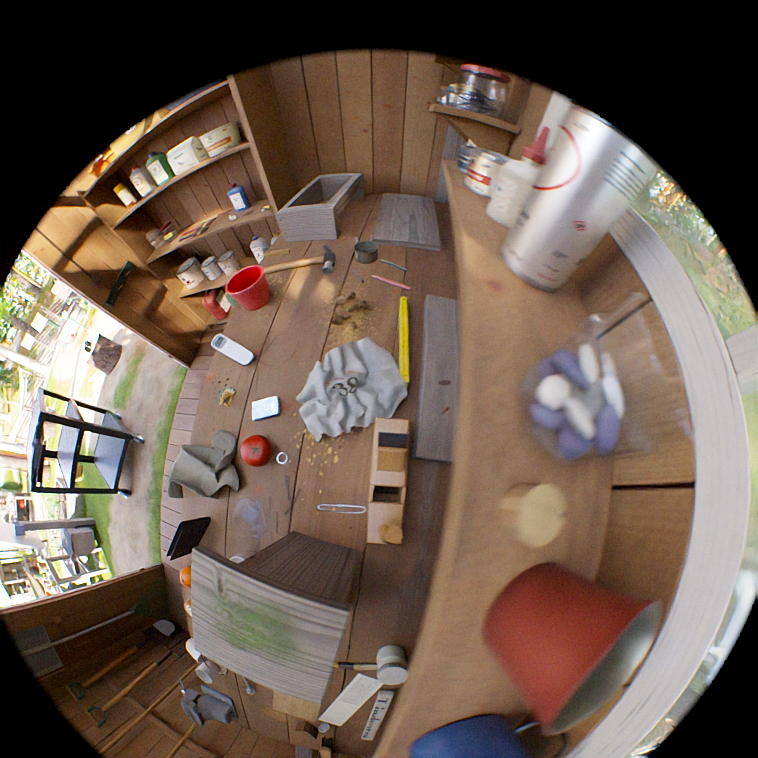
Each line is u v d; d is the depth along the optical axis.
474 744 0.055
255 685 0.391
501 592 0.095
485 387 0.108
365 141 0.314
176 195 0.349
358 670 0.406
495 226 0.127
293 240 0.537
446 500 0.452
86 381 1.502
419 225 0.523
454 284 0.512
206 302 1.147
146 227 0.421
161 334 1.018
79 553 0.909
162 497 1.321
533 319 0.114
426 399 0.439
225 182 0.408
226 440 0.456
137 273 0.598
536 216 0.067
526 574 0.094
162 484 1.335
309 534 0.446
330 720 0.376
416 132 0.248
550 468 0.103
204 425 0.473
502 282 0.117
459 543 0.100
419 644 0.107
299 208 0.414
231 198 0.478
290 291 0.513
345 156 0.394
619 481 0.097
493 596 0.096
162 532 1.291
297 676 0.176
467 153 0.112
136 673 0.464
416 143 0.305
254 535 0.446
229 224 0.561
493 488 0.103
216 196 0.476
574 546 0.098
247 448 0.407
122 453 1.174
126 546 1.270
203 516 0.450
